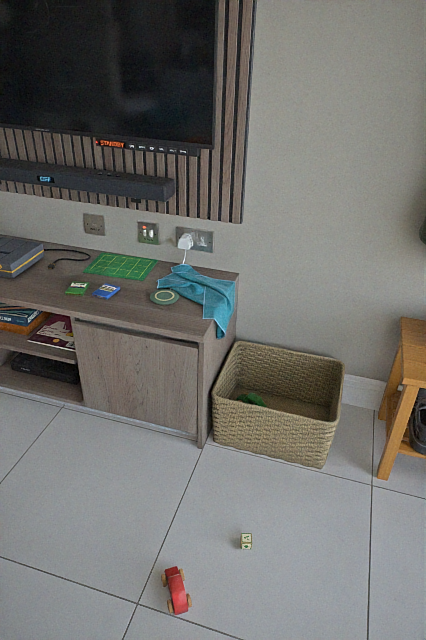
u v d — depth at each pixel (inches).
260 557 56.24
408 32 51.33
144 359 63.56
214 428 69.08
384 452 63.46
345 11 51.99
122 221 73.78
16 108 64.55
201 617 50.59
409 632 49.94
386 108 55.57
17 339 71.78
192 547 57.05
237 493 63.52
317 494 63.72
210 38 53.31
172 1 52.54
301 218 65.26
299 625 50.20
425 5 49.77
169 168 65.84
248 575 54.43
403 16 50.76
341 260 66.70
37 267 72.22
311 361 74.07
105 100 60.41
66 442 70.11
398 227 62.12
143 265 73.44
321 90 56.56
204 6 51.89
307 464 67.29
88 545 56.94
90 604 51.40
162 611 51.03
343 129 58.03
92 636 48.84
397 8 50.56
